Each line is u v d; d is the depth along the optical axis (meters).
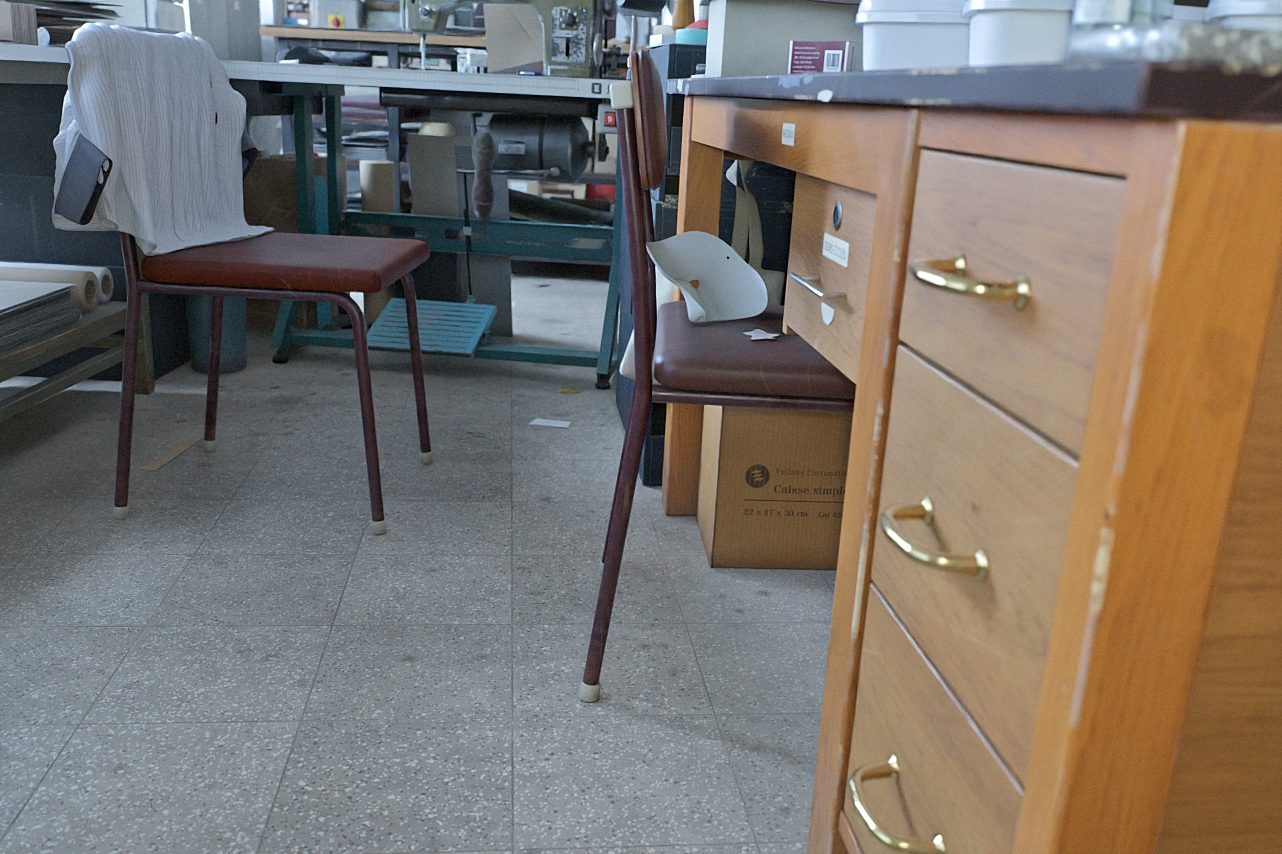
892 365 0.878
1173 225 0.507
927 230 0.811
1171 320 0.520
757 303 1.506
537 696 1.422
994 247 0.699
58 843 1.109
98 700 1.363
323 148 4.420
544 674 1.477
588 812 1.199
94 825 1.138
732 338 1.378
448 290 3.368
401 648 1.525
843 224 1.075
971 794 0.720
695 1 2.301
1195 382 0.531
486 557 1.833
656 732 1.356
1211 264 0.515
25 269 2.416
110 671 1.429
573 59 2.804
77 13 2.437
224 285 1.802
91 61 1.649
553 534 1.942
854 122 0.980
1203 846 0.640
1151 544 0.553
